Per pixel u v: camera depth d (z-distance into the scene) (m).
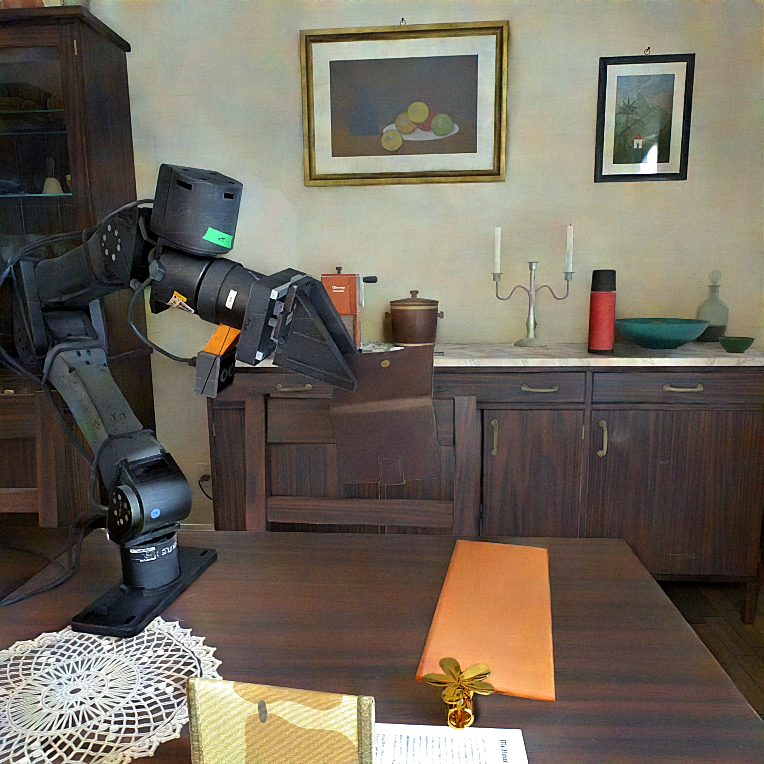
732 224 2.197
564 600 0.670
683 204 2.198
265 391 1.948
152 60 2.259
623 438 1.883
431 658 0.566
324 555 0.788
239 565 0.763
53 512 1.100
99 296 0.718
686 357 1.825
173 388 2.466
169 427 2.496
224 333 0.565
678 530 1.918
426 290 2.321
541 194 2.231
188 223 0.517
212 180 0.518
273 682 0.539
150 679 0.546
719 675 0.541
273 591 0.698
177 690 0.530
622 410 1.869
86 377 0.717
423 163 2.233
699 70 2.121
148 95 2.282
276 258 2.346
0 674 0.555
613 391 1.861
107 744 0.469
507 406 1.894
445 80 2.180
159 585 0.676
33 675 0.551
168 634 0.612
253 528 1.048
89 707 0.508
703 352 1.939
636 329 2.001
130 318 0.561
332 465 1.971
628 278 2.256
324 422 1.032
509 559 0.764
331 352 0.541
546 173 2.217
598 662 0.561
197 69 2.252
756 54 2.099
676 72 2.120
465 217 2.265
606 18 2.117
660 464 1.887
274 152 2.280
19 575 0.744
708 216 2.198
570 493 1.925
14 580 0.732
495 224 2.261
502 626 0.617
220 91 2.259
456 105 2.191
